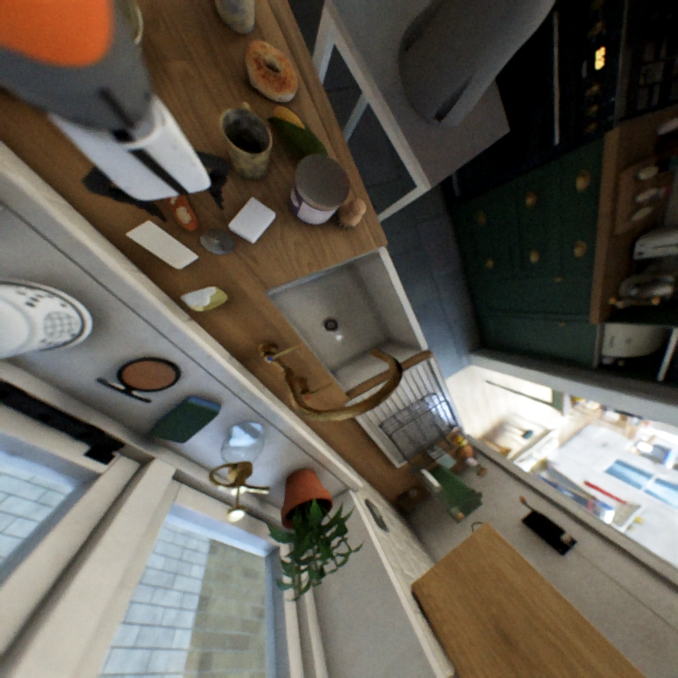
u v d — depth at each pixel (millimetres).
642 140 908
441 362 2203
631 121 866
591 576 770
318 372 671
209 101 396
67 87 128
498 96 567
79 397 316
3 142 328
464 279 1957
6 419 253
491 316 1959
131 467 333
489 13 349
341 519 401
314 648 356
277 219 497
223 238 464
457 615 397
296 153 452
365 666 339
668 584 704
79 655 176
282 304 809
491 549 460
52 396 291
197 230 449
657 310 1249
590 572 778
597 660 317
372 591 413
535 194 1181
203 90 389
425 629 378
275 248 515
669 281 1122
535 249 1351
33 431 266
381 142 1329
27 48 108
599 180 972
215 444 420
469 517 1044
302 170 388
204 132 407
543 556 851
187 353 351
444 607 411
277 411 452
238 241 482
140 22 301
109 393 328
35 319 215
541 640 346
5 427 247
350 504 578
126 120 156
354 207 474
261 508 488
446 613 404
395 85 470
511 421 3241
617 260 1152
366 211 568
